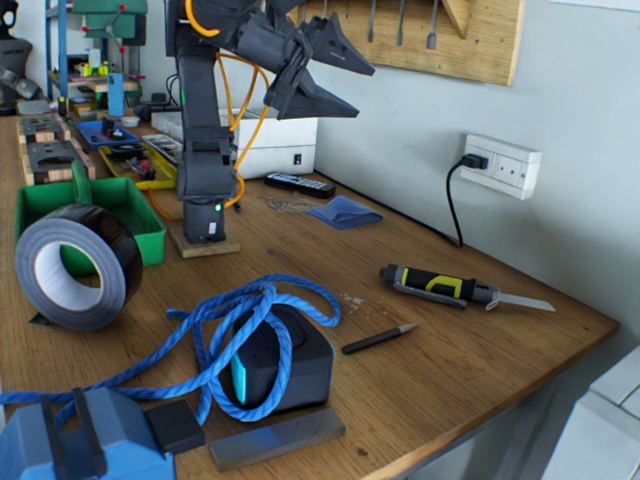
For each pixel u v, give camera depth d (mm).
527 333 569
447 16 745
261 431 384
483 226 793
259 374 391
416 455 392
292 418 415
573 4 591
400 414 429
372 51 906
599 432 222
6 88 1982
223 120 1067
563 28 614
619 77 562
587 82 602
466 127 791
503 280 700
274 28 495
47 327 497
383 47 880
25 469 236
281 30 500
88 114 1566
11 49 1948
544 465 740
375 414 427
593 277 639
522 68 683
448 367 498
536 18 646
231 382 452
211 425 397
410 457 387
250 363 397
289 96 481
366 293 634
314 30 561
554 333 572
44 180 860
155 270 643
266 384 397
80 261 596
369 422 417
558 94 642
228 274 651
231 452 360
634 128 559
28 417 271
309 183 1001
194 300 582
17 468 241
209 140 664
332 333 543
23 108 1458
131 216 805
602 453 221
